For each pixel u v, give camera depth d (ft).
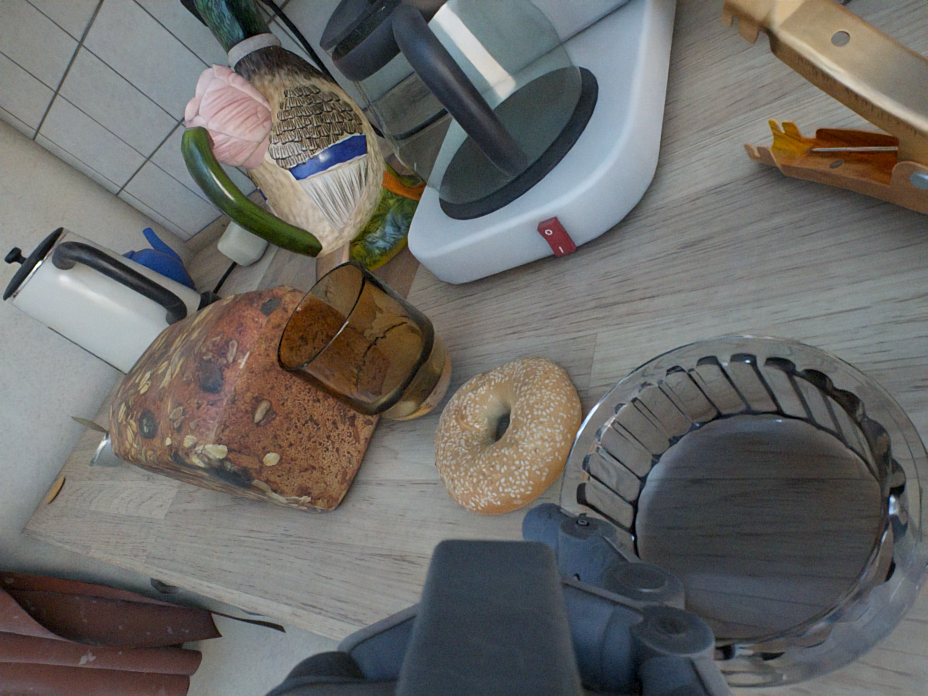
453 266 1.240
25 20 2.546
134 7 2.343
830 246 0.763
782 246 0.813
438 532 0.966
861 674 0.516
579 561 0.444
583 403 0.904
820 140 0.842
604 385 0.895
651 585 0.380
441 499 1.004
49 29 2.557
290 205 1.510
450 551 0.196
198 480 1.385
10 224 3.186
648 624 0.299
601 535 0.467
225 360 1.025
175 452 1.054
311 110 1.456
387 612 0.946
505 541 0.204
